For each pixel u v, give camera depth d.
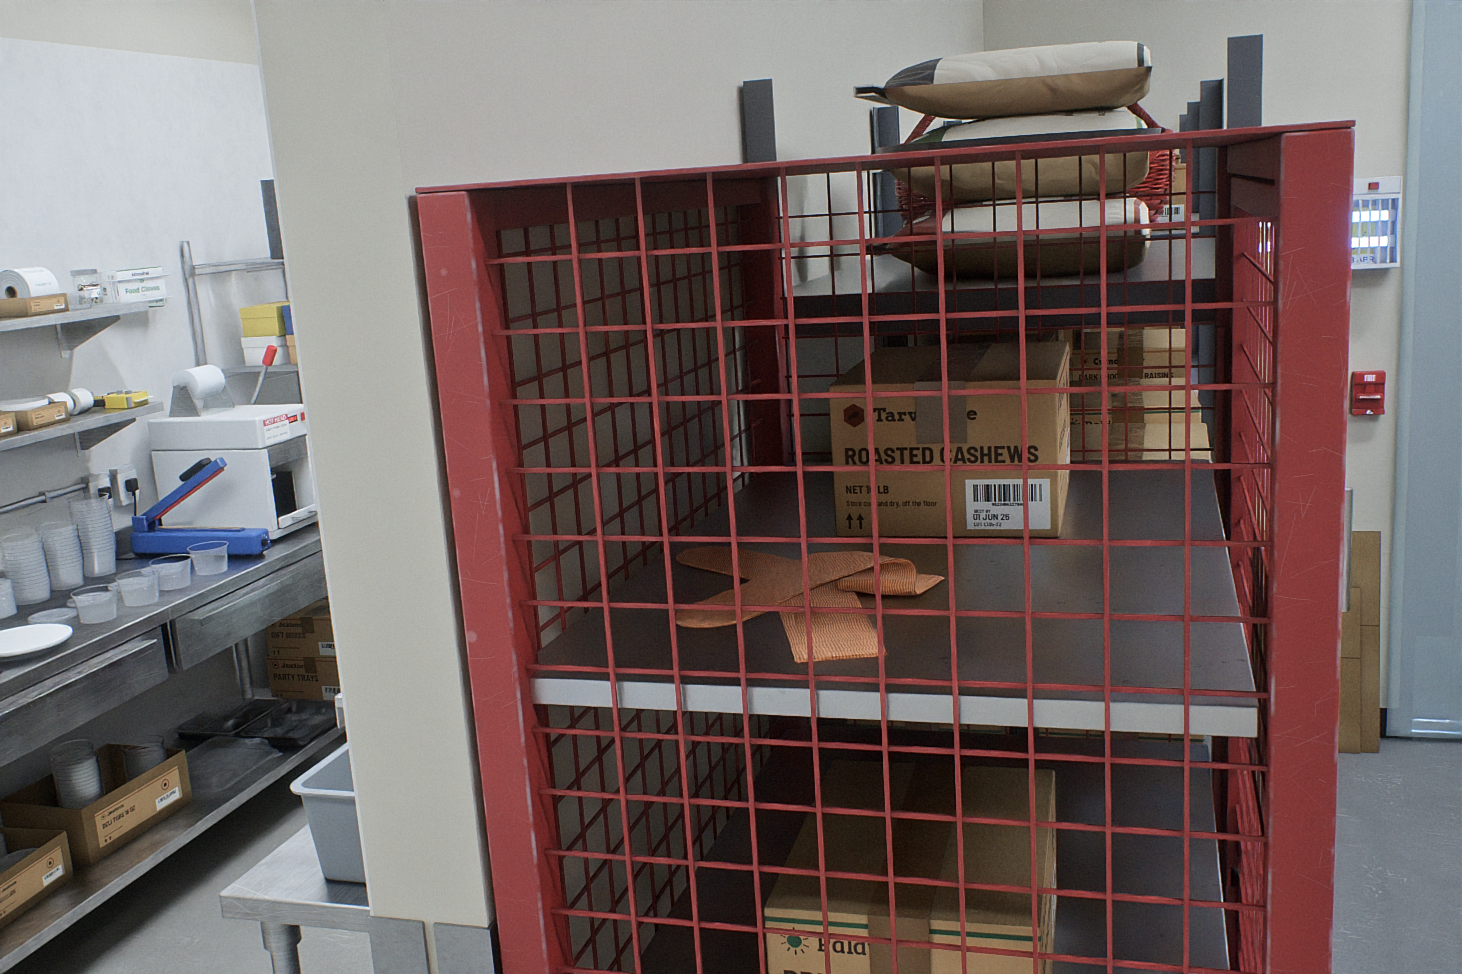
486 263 0.973
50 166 4.072
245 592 4.031
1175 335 2.817
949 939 1.086
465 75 1.049
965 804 1.280
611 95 1.333
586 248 1.273
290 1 0.955
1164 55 4.184
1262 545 0.867
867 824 1.254
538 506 1.118
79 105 4.183
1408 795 4.032
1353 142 0.790
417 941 1.097
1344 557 0.875
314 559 4.366
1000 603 1.146
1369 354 4.206
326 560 1.048
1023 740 1.764
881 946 1.100
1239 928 1.656
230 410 4.457
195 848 4.214
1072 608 1.120
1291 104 4.116
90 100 4.226
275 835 4.266
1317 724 0.867
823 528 1.434
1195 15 4.136
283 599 4.215
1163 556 1.250
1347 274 0.806
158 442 4.371
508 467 1.010
